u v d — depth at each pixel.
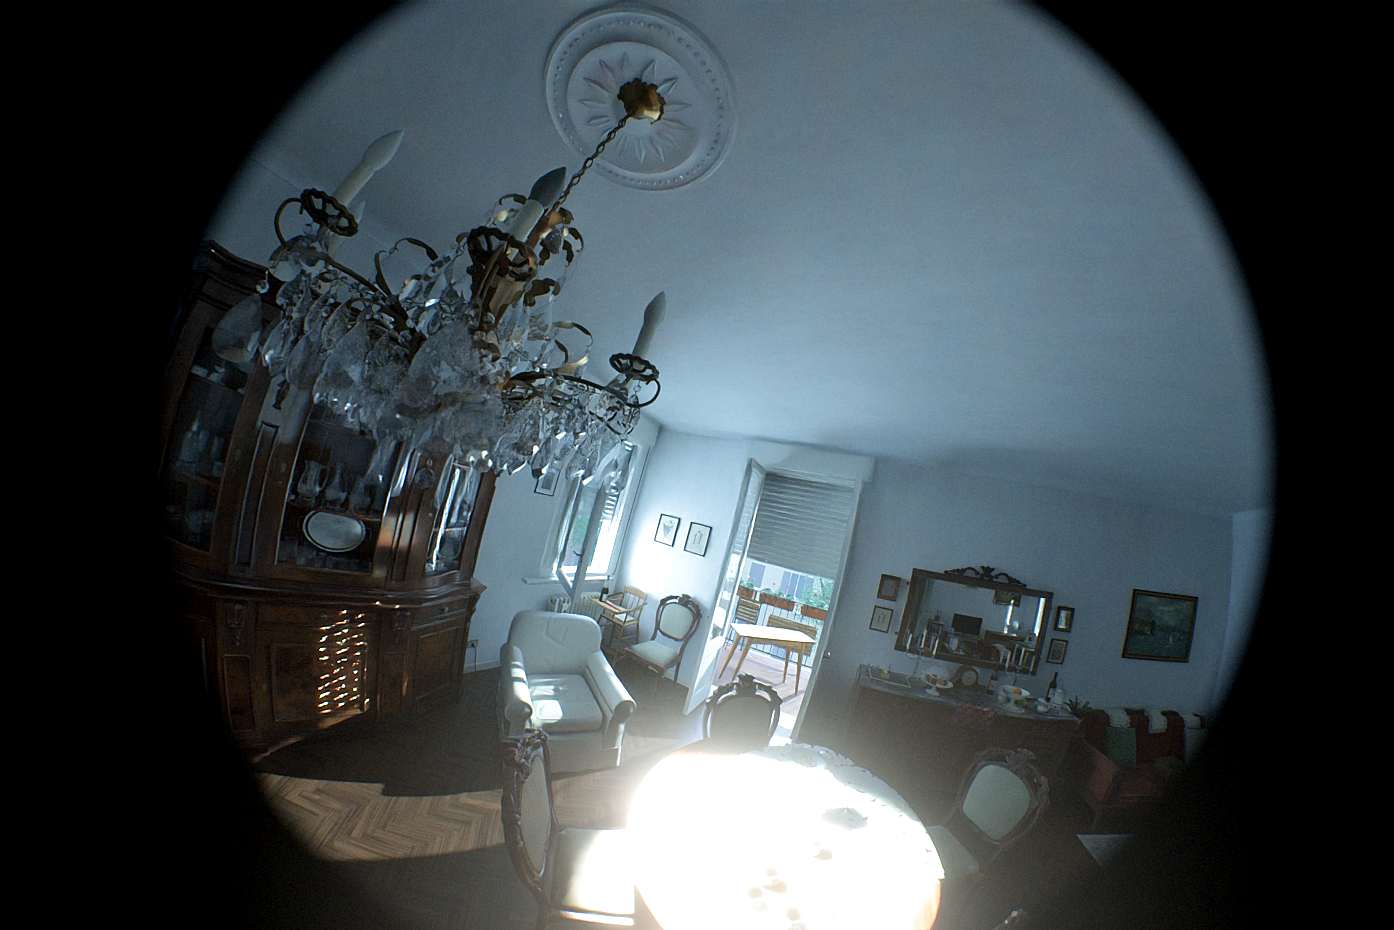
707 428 4.050
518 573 2.701
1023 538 2.422
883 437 2.874
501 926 0.490
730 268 1.385
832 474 3.305
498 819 1.035
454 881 0.593
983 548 2.568
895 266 1.096
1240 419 0.621
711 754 1.322
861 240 1.036
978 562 2.556
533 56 0.513
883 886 0.574
